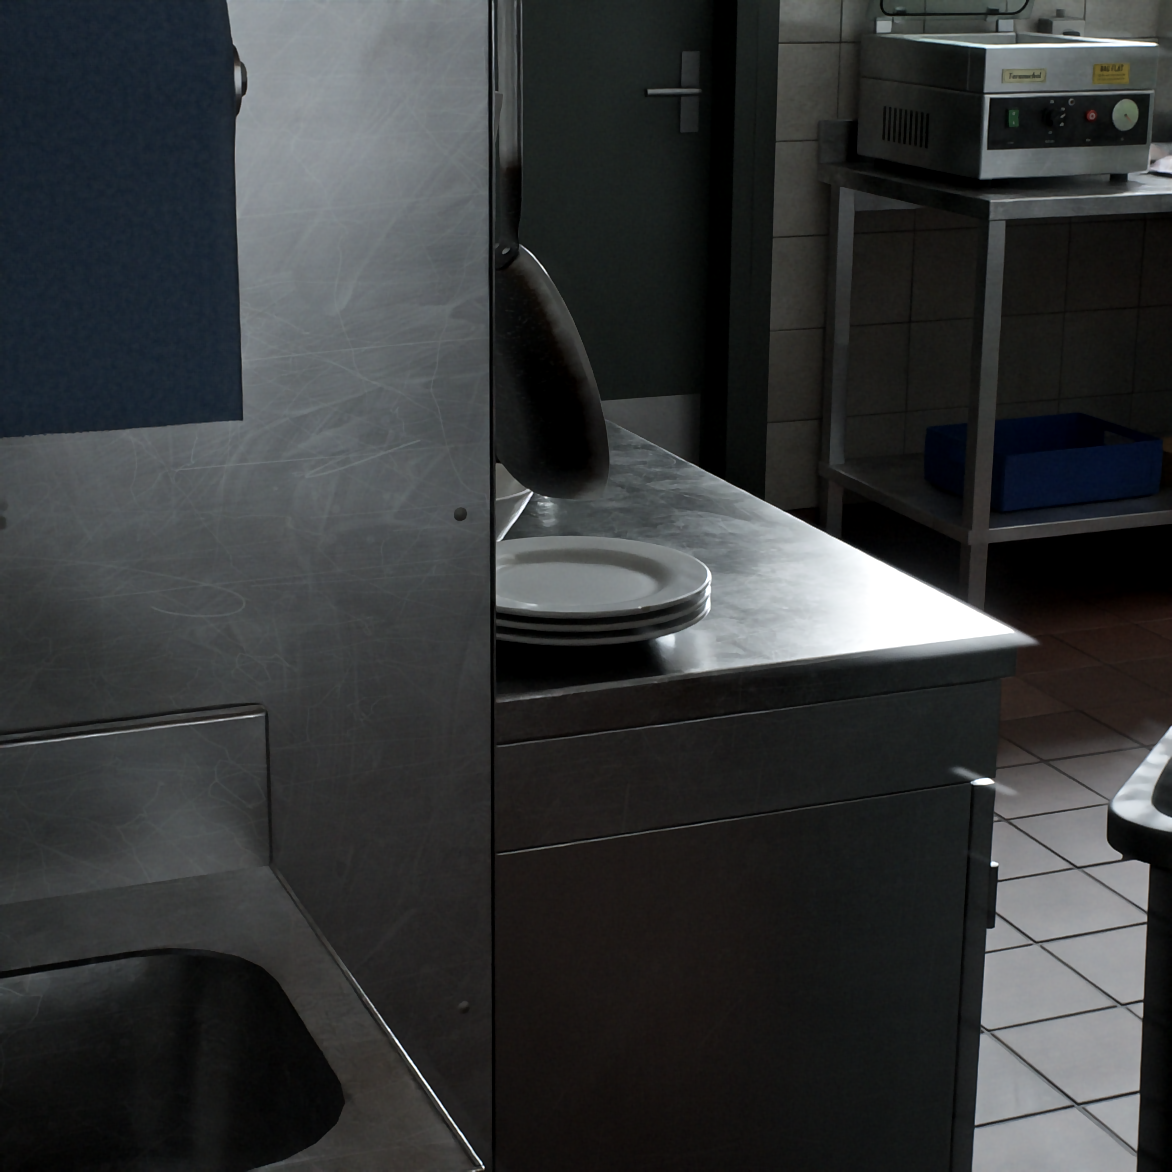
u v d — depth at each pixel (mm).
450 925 1349
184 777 1246
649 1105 1625
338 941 1325
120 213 999
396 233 1228
